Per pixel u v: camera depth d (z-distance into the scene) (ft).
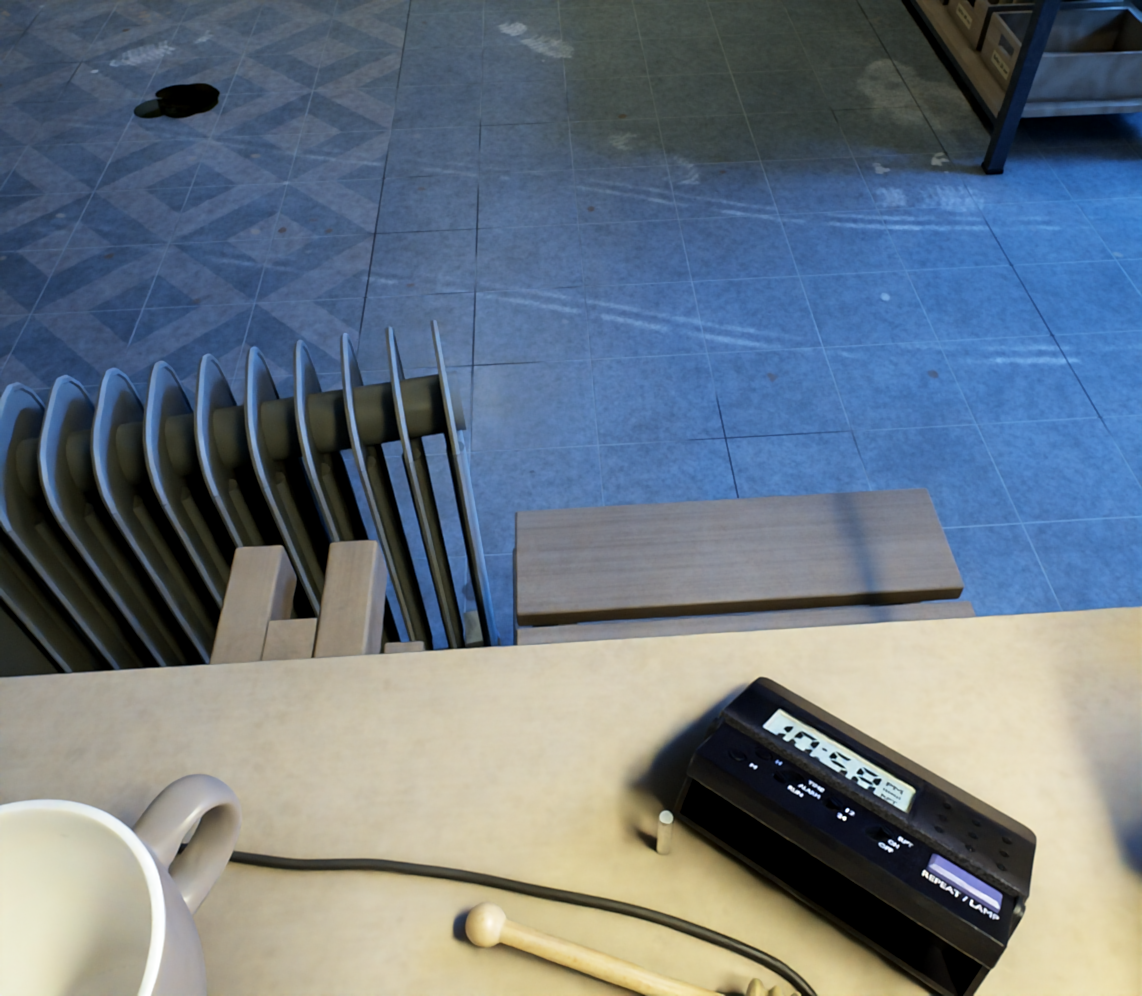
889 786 0.963
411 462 2.518
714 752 0.904
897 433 5.232
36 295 6.138
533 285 6.142
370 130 7.467
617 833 1.003
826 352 5.680
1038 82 6.651
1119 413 5.313
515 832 1.005
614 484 5.014
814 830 0.847
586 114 7.590
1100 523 4.802
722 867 0.979
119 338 5.846
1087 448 5.141
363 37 8.554
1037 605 4.484
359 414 2.597
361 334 5.842
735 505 2.770
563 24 8.679
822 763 0.939
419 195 6.851
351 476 5.074
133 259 6.383
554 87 7.892
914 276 6.154
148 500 2.691
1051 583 4.565
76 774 1.054
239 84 7.996
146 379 5.598
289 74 8.103
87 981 0.888
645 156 7.162
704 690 1.113
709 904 0.955
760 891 0.963
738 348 5.713
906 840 0.876
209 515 2.804
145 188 6.957
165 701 1.112
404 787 1.039
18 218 6.721
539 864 0.983
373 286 6.156
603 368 5.611
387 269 6.274
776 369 5.586
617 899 0.959
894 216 6.603
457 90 7.879
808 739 0.996
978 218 6.574
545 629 2.500
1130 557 4.660
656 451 5.166
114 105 7.784
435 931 0.942
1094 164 7.010
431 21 8.755
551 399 5.443
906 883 0.814
